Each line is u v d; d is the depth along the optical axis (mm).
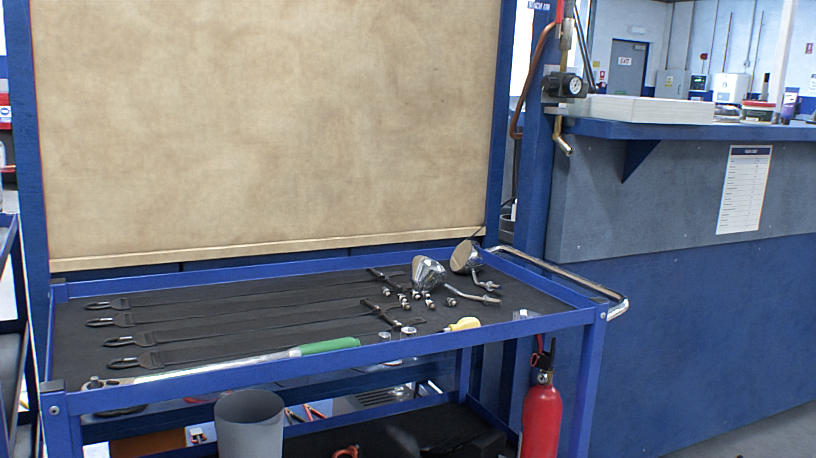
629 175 1613
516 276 1438
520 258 1536
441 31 1482
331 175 1440
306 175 1412
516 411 1729
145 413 1371
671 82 10226
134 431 1364
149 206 1271
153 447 1689
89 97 1172
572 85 1445
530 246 1609
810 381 2427
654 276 1820
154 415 1377
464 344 1057
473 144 1600
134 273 1296
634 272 1775
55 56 1129
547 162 1569
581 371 1235
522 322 1107
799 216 2073
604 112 1493
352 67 1402
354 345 990
